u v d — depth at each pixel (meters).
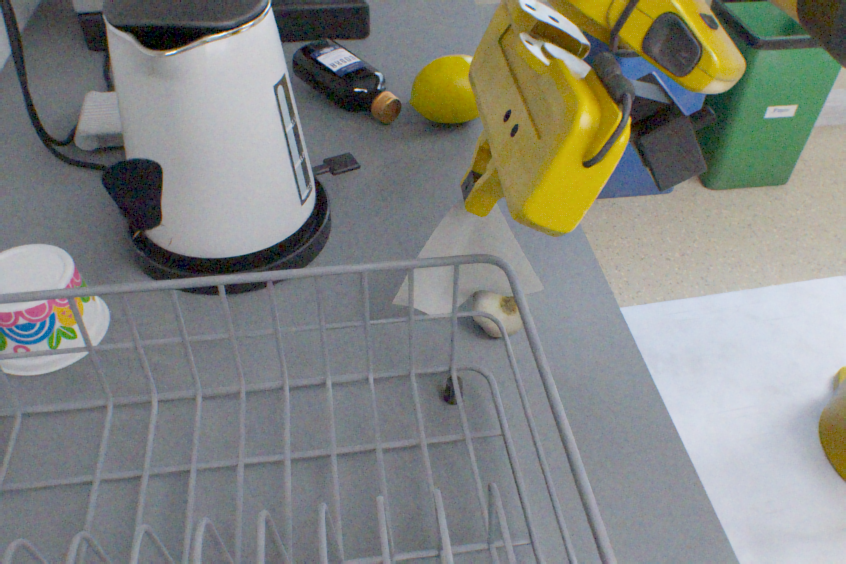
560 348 0.591
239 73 0.534
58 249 0.575
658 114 0.460
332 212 0.713
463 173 0.764
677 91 2.021
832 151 2.474
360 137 0.809
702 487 0.502
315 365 0.574
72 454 0.512
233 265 0.621
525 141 0.420
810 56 2.003
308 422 0.535
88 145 0.769
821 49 1.993
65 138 0.798
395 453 0.518
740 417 0.665
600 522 0.345
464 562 0.461
